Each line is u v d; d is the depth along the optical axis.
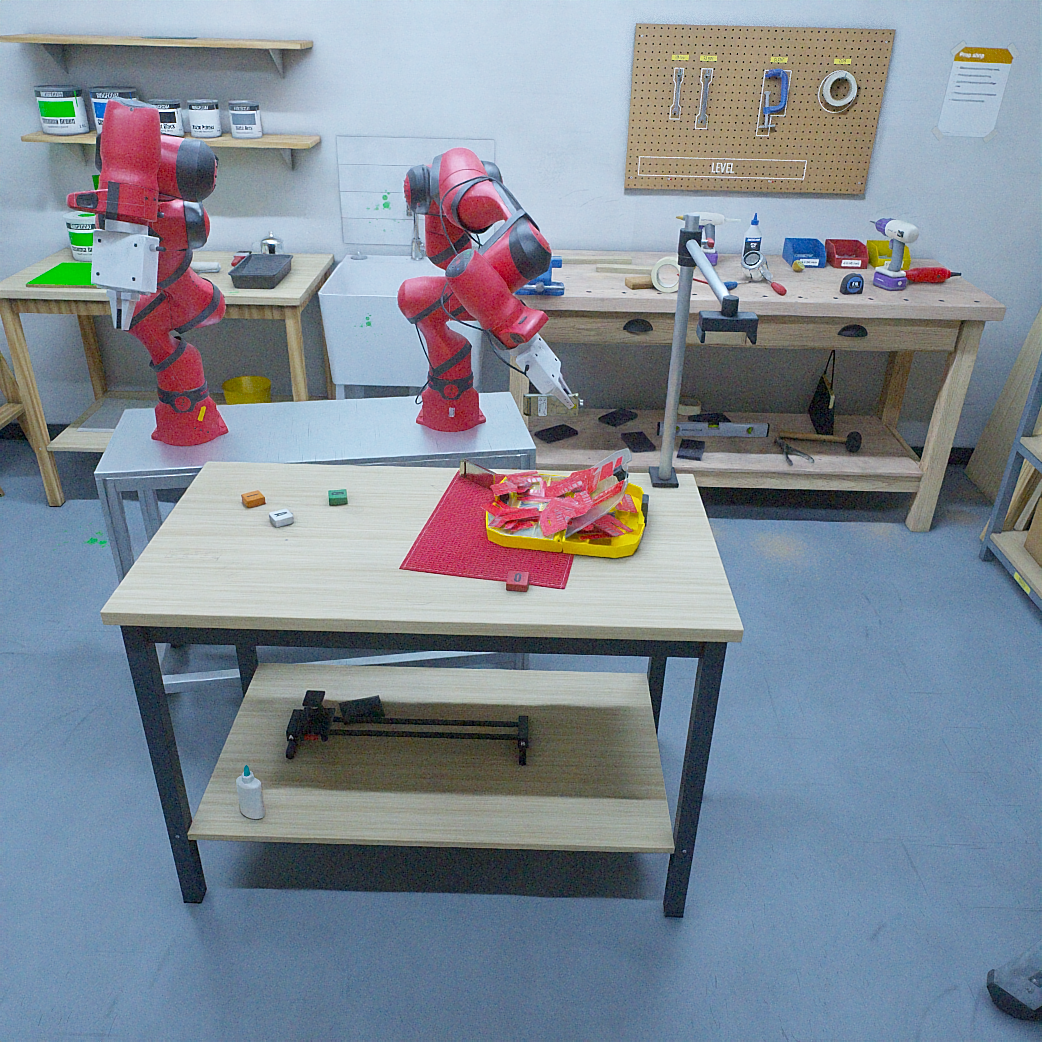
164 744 1.839
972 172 3.549
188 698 2.668
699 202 3.621
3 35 3.216
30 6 3.334
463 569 1.803
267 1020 1.838
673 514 2.019
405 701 2.343
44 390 4.055
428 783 2.101
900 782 2.436
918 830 2.296
